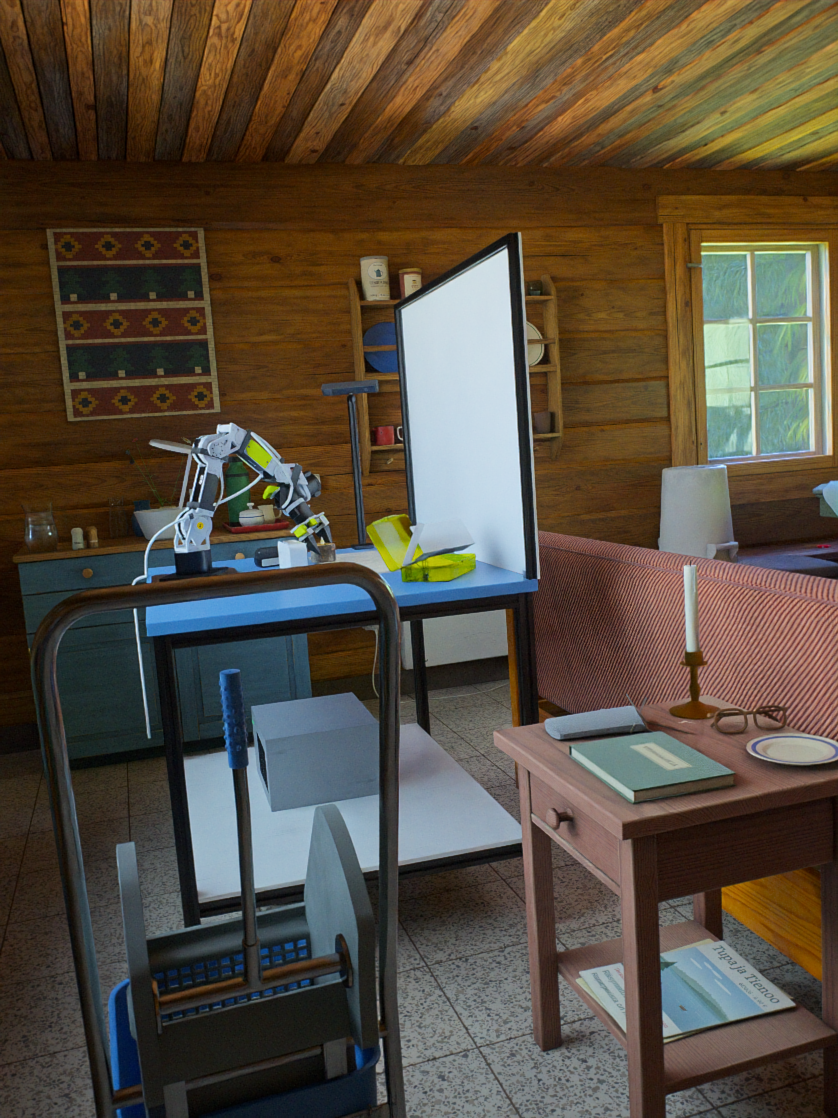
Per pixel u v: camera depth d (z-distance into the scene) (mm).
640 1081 1369
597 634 2379
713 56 3041
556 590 2549
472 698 4101
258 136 3510
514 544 2166
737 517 4661
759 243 4561
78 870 893
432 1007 1893
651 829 1293
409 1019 1859
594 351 4348
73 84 2898
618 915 2198
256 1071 1040
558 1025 1734
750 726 1634
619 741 1544
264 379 3926
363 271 3913
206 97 3086
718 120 3704
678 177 4387
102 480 3776
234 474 3751
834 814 1430
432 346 2614
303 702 2666
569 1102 1597
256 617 1900
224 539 3515
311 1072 1081
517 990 1930
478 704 4003
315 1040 1003
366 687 4186
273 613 1909
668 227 4376
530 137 3779
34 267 3628
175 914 2355
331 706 2605
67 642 3399
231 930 1180
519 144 3861
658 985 1359
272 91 3076
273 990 1187
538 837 1684
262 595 2100
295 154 3759
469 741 3528
